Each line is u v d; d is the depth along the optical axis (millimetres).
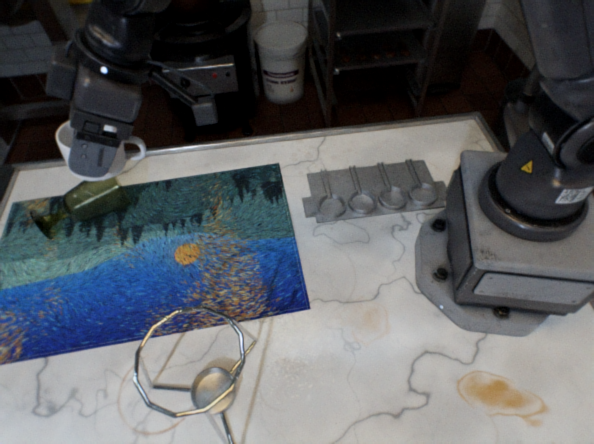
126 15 347
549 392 569
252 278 690
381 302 659
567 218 501
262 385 586
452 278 629
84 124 382
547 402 561
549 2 308
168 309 660
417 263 677
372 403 567
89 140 392
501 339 616
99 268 711
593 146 408
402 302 658
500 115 2081
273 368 600
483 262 497
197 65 1802
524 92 636
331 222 761
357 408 563
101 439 549
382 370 593
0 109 2193
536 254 499
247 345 622
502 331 608
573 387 572
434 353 606
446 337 621
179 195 810
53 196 818
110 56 361
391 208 766
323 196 782
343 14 1915
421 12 1905
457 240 590
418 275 661
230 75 1842
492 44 2623
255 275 694
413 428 546
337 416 558
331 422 553
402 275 688
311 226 756
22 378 602
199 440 545
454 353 605
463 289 557
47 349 625
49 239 753
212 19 1763
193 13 1777
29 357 618
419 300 659
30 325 650
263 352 615
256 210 781
